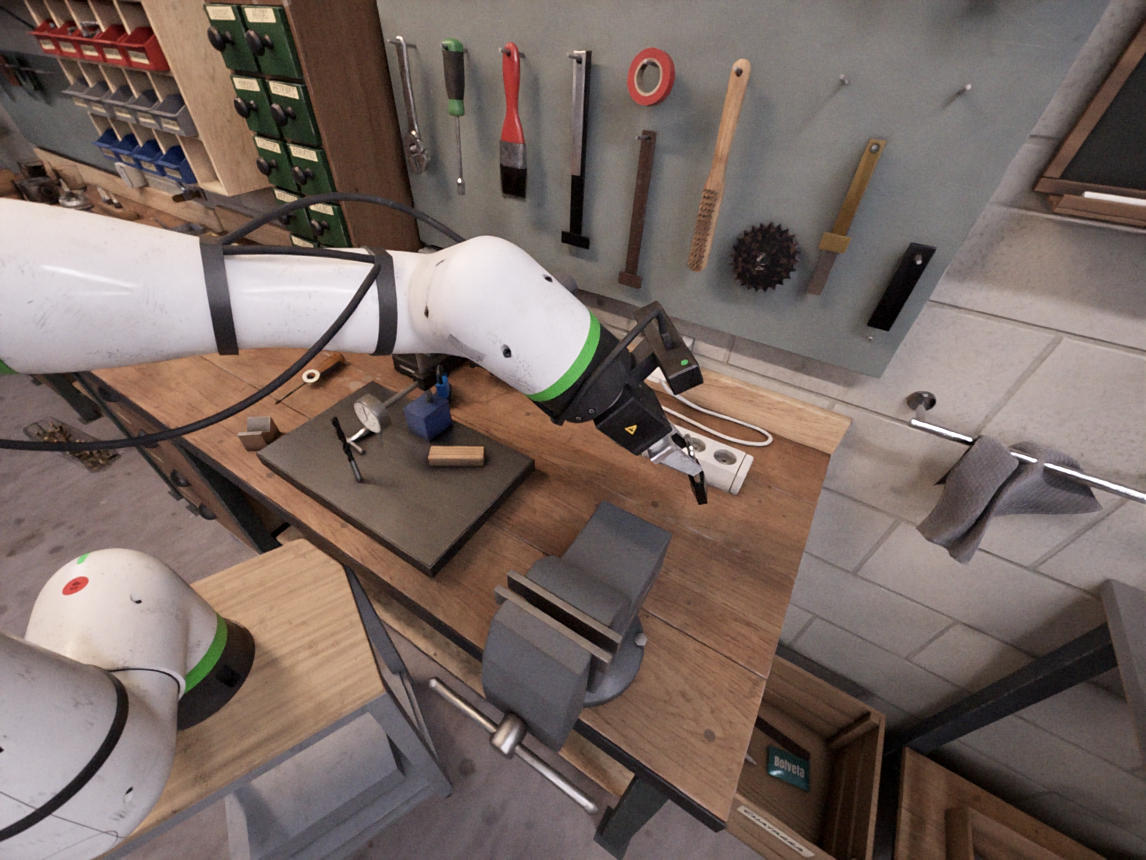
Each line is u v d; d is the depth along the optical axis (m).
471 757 1.252
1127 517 0.680
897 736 1.193
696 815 0.492
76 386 2.067
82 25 1.077
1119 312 0.563
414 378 0.751
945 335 0.671
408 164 0.986
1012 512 0.705
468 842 1.125
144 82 1.147
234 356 1.045
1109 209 0.470
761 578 0.667
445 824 1.148
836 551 1.003
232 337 0.386
